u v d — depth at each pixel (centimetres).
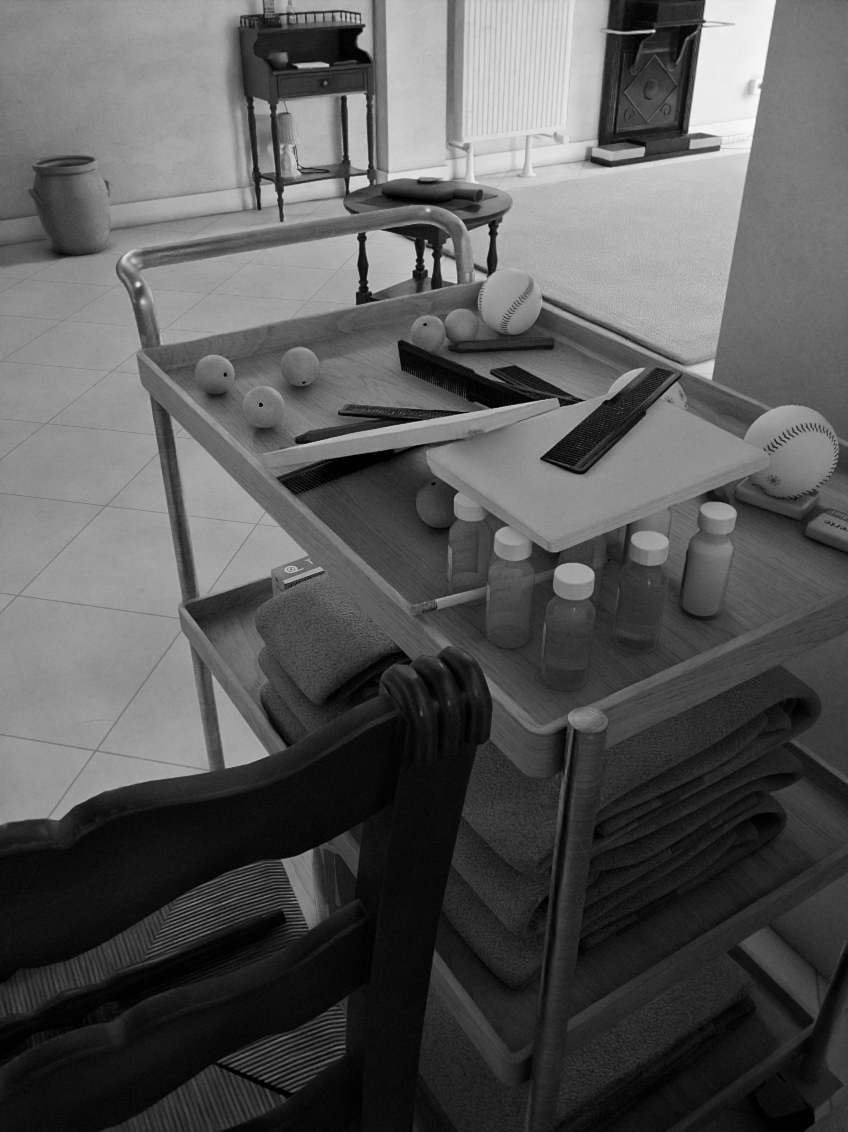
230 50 459.4
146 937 92.1
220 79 463.0
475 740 48.0
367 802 49.7
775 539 79.5
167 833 41.5
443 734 46.9
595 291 387.0
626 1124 106.1
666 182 541.2
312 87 453.7
